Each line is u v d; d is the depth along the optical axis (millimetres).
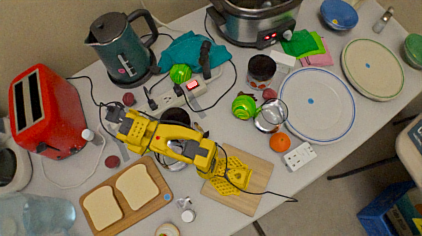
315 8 845
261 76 650
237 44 773
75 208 635
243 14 632
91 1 657
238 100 658
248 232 1243
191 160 409
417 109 1229
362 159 1332
